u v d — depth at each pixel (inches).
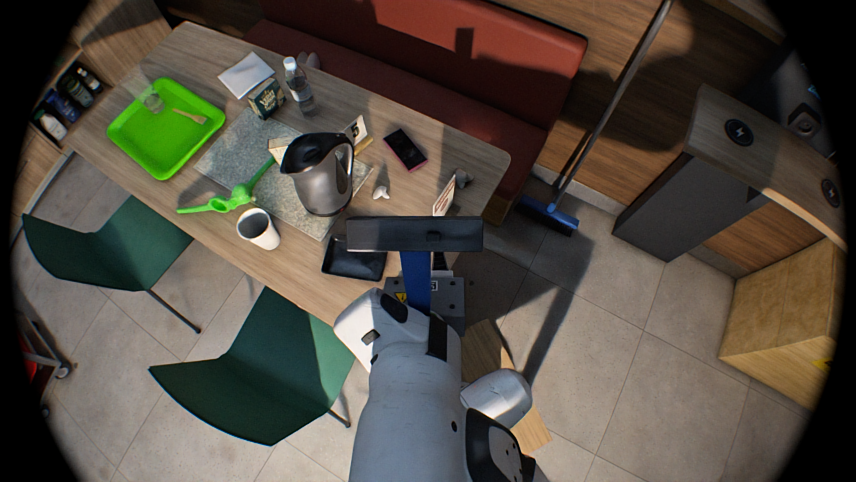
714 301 65.74
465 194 41.52
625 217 66.10
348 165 38.78
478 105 60.48
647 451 56.85
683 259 68.90
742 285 64.36
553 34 44.99
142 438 58.10
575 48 44.49
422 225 12.57
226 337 64.71
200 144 43.79
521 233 71.30
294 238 39.84
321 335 47.35
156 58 51.18
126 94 48.68
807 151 33.95
